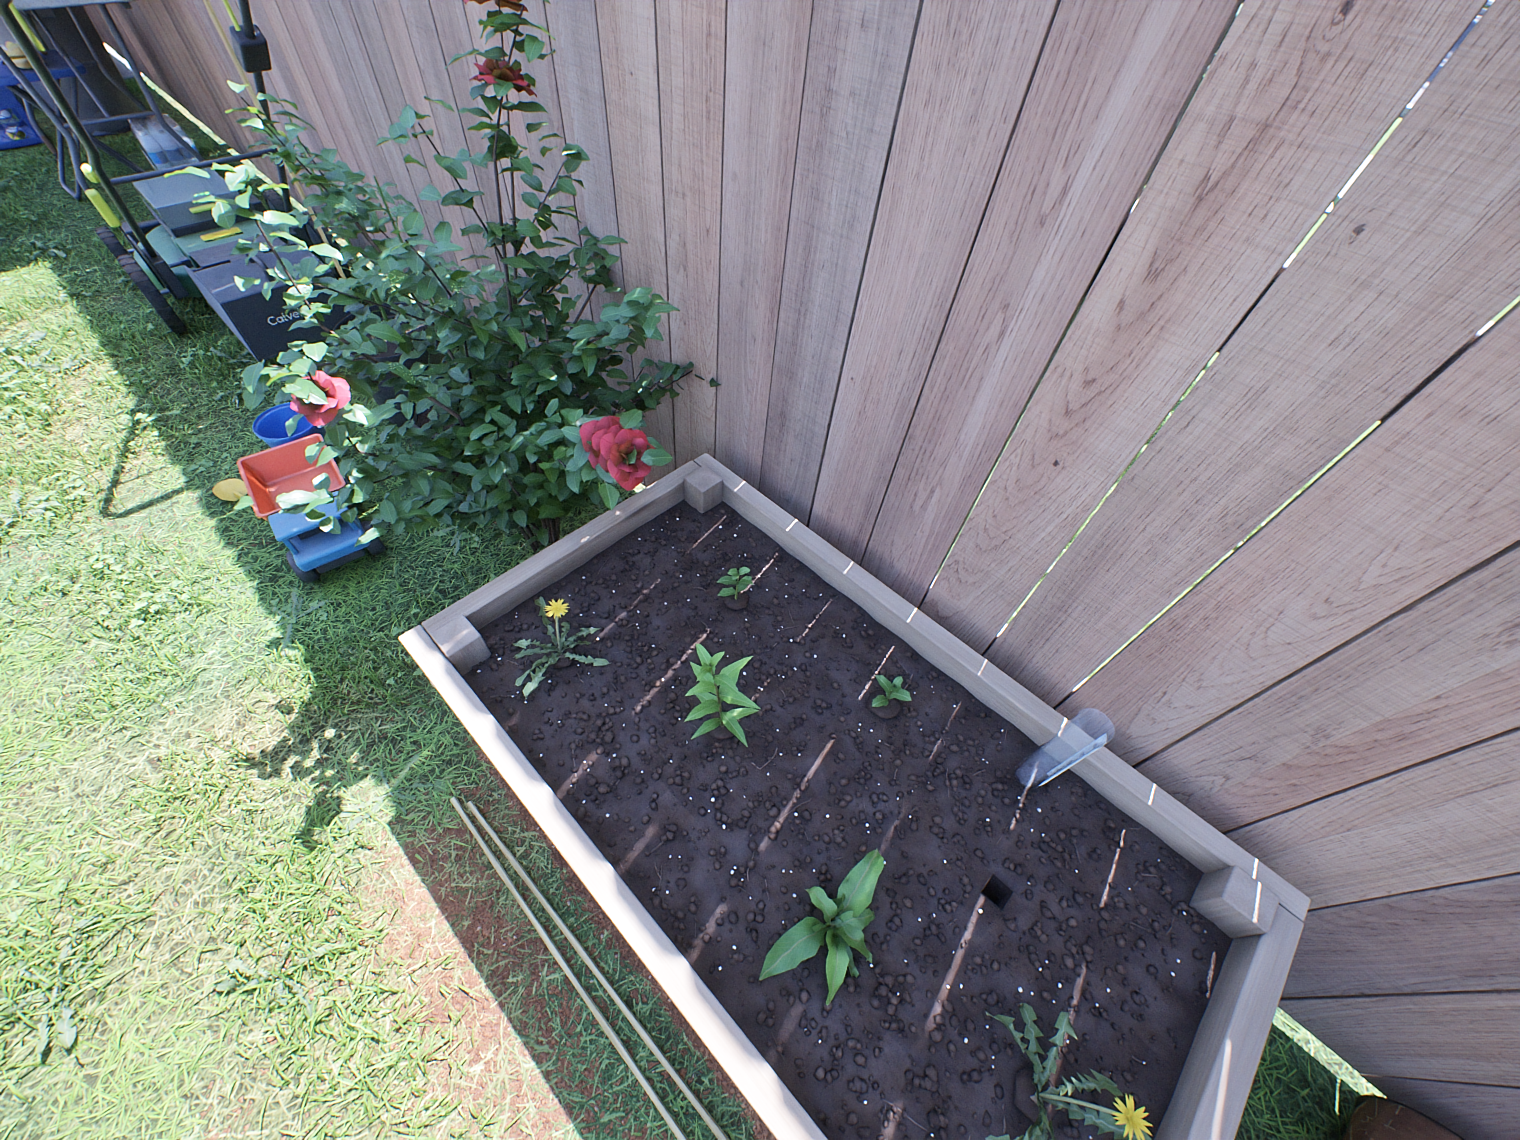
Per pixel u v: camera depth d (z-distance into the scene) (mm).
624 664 1000
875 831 860
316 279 1050
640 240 1126
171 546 1547
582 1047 979
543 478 1155
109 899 1067
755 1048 662
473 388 1075
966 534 951
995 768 926
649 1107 938
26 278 2269
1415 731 646
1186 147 525
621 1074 961
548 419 976
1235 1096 659
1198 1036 728
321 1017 972
